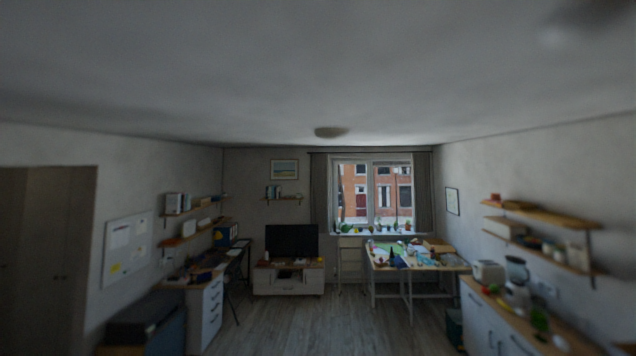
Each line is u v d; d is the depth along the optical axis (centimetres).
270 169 331.1
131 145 184.9
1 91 72.3
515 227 167.6
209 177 298.4
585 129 129.1
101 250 160.6
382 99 85.7
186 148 253.0
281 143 277.0
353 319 244.2
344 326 233.9
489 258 211.4
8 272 193.7
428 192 322.1
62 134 138.3
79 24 38.1
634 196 108.2
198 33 41.1
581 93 80.3
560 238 144.1
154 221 207.6
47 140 131.1
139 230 190.5
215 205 312.6
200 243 277.3
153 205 206.6
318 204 319.1
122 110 99.3
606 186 119.4
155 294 190.5
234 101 86.5
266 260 288.4
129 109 97.6
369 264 299.1
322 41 44.2
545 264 154.7
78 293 151.3
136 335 156.1
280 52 48.4
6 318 190.3
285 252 300.8
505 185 190.6
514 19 37.8
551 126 149.5
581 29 35.0
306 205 328.0
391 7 34.6
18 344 169.8
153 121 125.7
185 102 87.3
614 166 115.9
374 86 70.8
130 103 88.0
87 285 151.8
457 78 64.6
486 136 214.0
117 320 159.2
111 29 39.6
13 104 87.9
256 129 159.3
